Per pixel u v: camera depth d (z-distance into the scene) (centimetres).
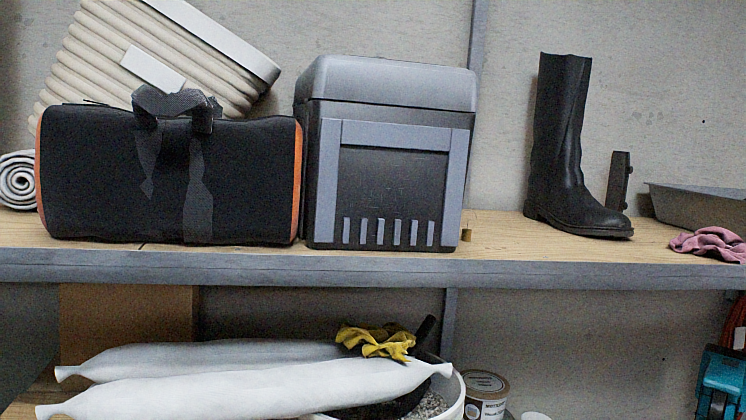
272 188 61.4
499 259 68.5
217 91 78.6
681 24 119.2
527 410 127.4
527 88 113.8
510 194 117.0
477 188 115.1
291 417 71.0
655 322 131.2
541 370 126.3
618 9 115.3
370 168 65.3
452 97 65.8
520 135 115.2
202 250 61.2
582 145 118.8
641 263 73.0
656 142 122.8
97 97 76.0
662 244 89.1
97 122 57.8
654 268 73.6
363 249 67.2
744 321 131.3
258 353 78.0
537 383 126.7
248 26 99.8
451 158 66.6
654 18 117.5
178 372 75.1
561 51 114.0
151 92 52.2
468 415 104.6
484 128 113.2
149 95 52.1
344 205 65.5
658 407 135.9
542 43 112.8
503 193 116.6
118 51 75.3
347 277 64.4
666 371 134.5
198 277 60.6
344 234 65.3
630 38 117.0
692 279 75.4
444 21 107.6
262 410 68.4
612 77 117.6
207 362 76.1
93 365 73.3
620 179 111.0
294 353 78.8
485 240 80.5
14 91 93.3
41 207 57.3
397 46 106.4
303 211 68.6
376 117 64.2
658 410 136.1
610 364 130.4
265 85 83.1
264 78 79.7
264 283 62.3
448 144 66.2
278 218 62.2
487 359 122.7
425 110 65.3
